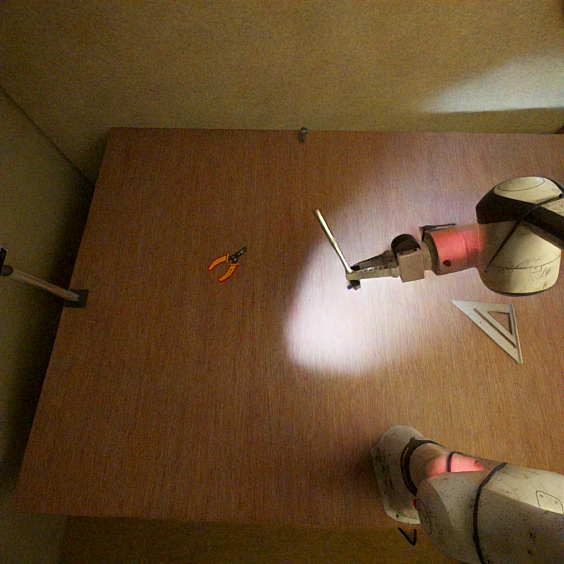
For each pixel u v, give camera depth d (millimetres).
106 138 1340
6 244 1123
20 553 1188
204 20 892
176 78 1067
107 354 843
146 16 883
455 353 836
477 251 484
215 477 741
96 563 1416
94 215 995
